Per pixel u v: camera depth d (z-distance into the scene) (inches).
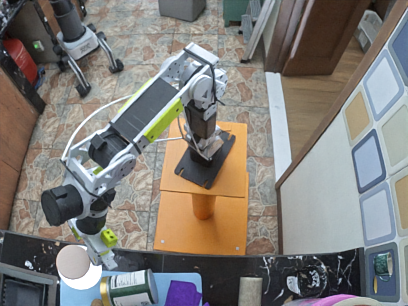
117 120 17.03
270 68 79.69
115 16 94.64
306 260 29.93
